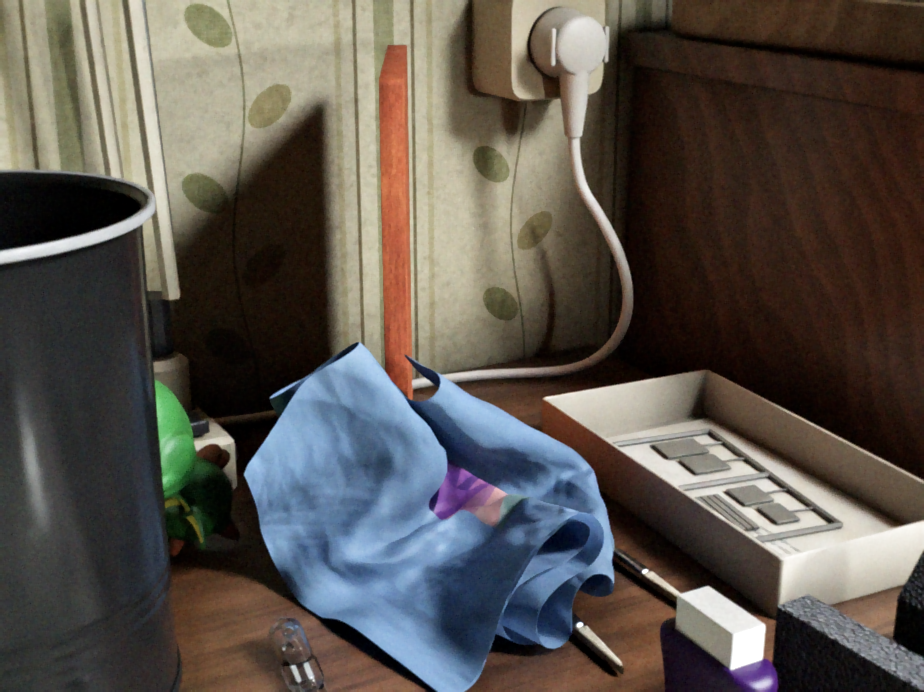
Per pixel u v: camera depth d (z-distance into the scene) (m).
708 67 0.731
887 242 0.643
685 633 0.420
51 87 0.650
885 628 0.516
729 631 0.400
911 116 0.617
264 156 0.714
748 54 0.700
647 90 0.798
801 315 0.707
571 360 0.826
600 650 0.493
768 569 0.522
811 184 0.684
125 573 0.430
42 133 0.654
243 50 0.692
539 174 0.801
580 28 0.704
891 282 0.644
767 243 0.722
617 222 0.840
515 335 0.827
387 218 0.556
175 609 0.531
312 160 0.728
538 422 0.726
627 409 0.708
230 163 0.706
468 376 0.781
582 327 0.850
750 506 0.611
